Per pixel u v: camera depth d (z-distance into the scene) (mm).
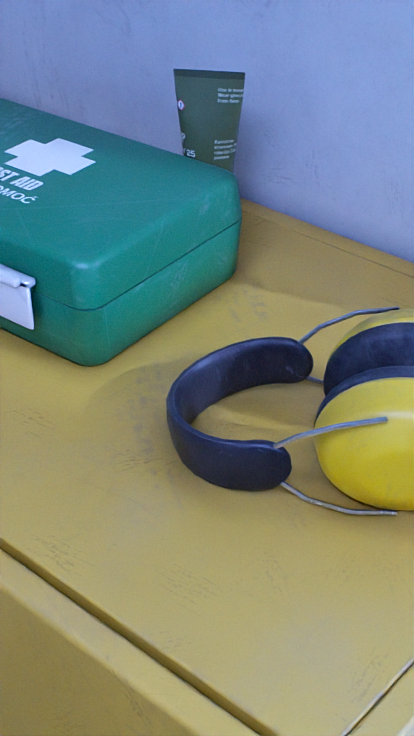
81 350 736
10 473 659
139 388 729
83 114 1062
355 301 818
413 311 657
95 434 689
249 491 645
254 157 936
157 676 540
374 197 869
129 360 756
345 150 868
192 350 765
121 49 988
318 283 839
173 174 801
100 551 605
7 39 1090
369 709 520
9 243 730
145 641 555
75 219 744
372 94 828
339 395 609
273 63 879
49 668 593
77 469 662
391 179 850
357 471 599
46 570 595
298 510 631
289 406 712
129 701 546
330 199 900
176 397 666
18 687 634
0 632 617
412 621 563
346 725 511
